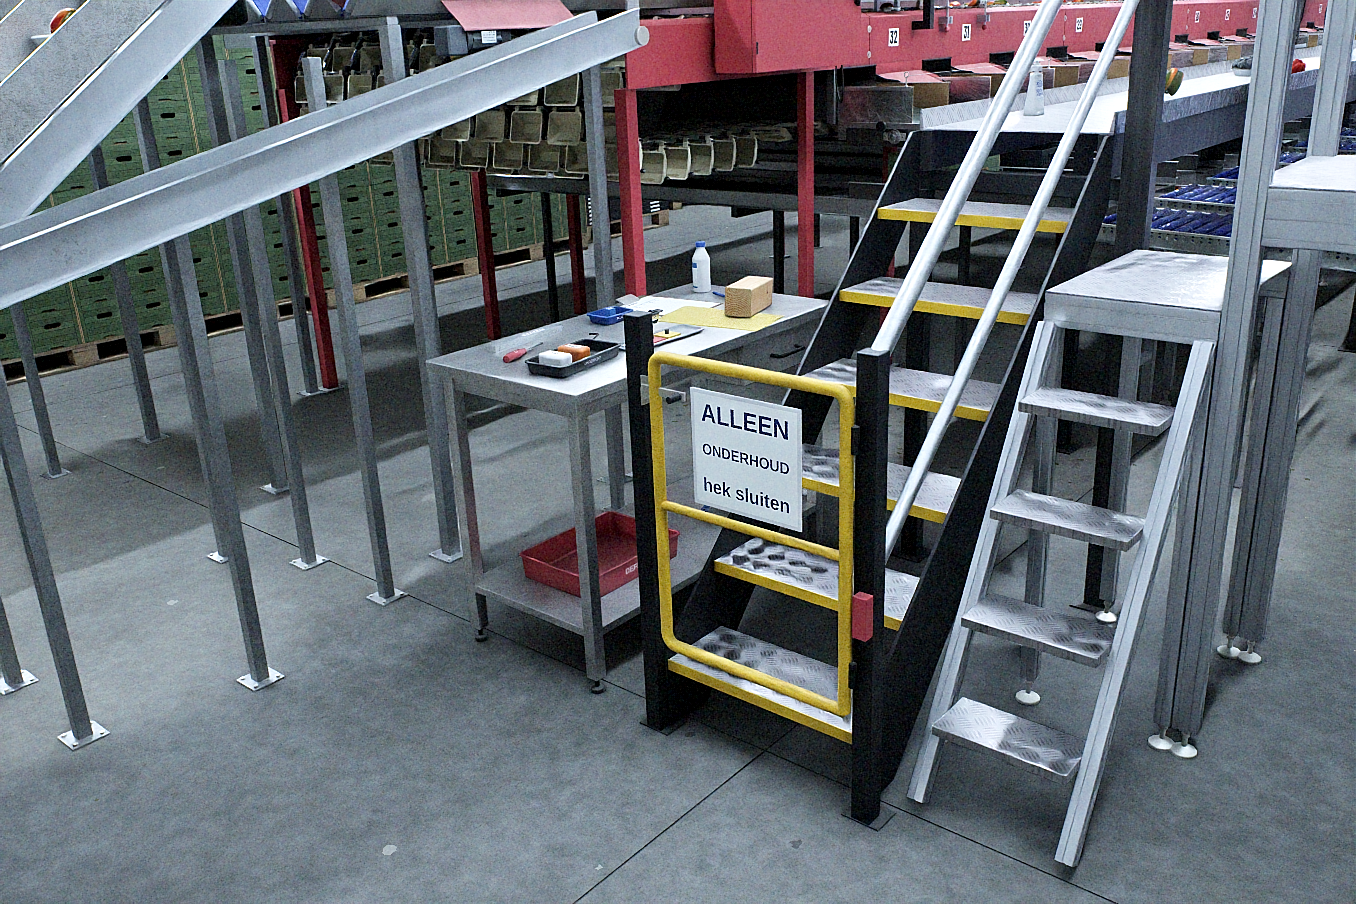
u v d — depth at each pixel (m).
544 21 3.909
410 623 3.697
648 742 3.027
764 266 8.891
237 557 3.252
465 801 2.825
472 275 8.991
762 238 10.053
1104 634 2.541
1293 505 4.278
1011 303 3.082
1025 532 4.152
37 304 6.600
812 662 2.976
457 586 3.932
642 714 3.152
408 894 2.526
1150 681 3.202
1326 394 5.462
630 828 2.704
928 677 2.877
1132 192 3.173
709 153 4.868
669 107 5.950
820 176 6.288
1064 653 2.494
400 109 3.297
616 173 4.577
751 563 3.068
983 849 2.586
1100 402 2.628
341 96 5.498
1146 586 2.488
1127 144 3.146
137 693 3.363
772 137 5.311
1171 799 2.722
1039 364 2.734
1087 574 3.591
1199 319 2.554
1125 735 2.969
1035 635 2.549
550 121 4.630
